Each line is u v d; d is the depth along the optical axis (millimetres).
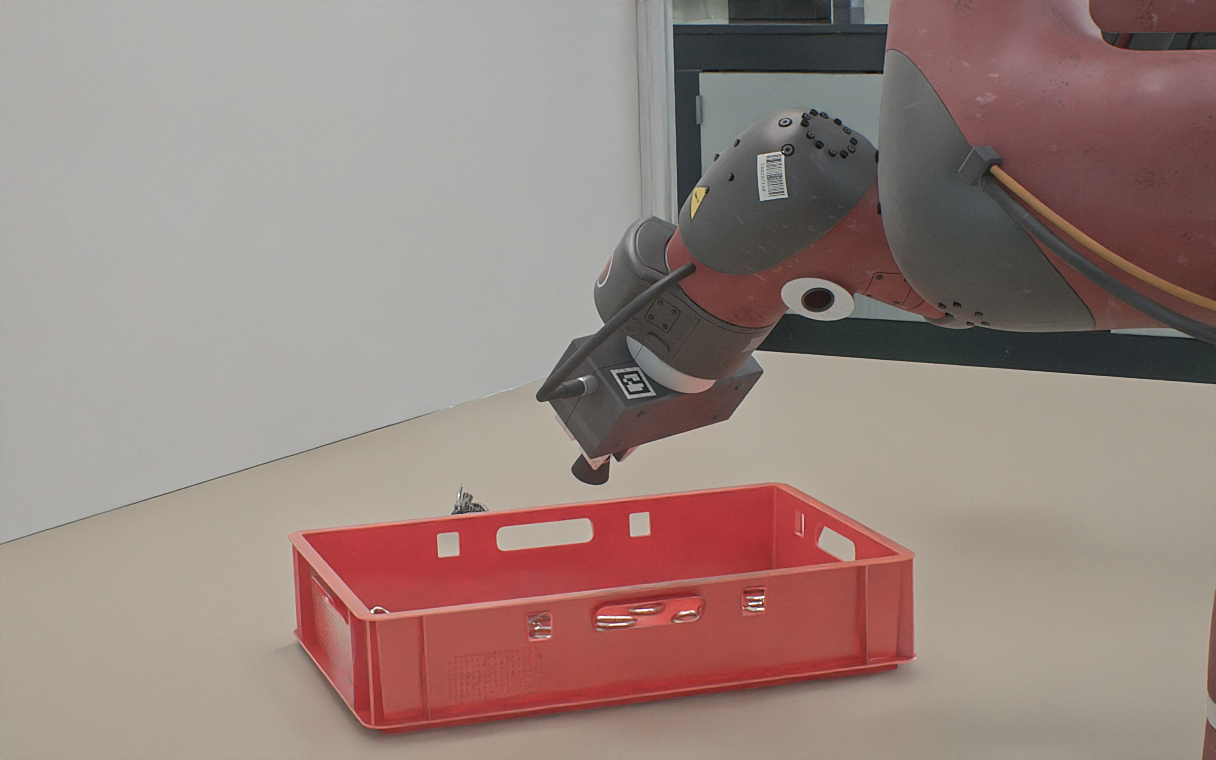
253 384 2387
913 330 5566
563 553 1865
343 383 2500
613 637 1643
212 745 1597
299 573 1778
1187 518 2088
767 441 2436
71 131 2165
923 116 1264
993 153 1227
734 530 1903
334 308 2480
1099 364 5363
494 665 1622
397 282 2561
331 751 1579
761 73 5618
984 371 2753
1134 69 1238
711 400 1669
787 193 1507
